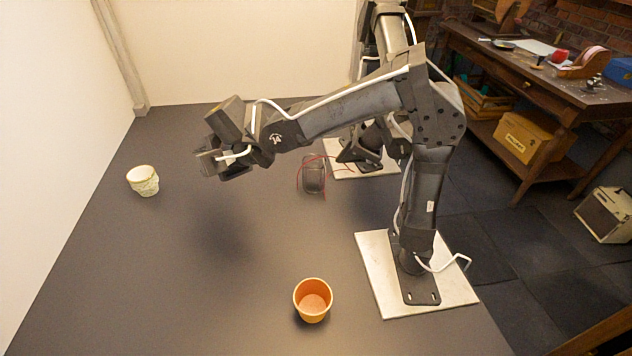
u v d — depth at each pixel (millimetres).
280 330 549
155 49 1041
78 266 640
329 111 422
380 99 388
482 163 2225
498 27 2157
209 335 540
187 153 949
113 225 726
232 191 822
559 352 1091
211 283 616
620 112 1468
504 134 2000
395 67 374
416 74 336
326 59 1170
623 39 1683
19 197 574
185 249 677
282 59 1140
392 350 526
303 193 821
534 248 1655
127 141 993
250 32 1057
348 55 1174
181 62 1085
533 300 1428
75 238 695
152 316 564
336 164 905
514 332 1316
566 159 1920
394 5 619
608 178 1818
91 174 809
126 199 792
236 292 602
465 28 2193
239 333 543
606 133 1810
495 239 1698
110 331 542
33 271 589
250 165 573
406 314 566
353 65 1164
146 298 590
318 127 445
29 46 637
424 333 549
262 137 494
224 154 528
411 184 482
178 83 1134
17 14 613
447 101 352
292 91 1237
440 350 528
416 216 511
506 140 1990
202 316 565
